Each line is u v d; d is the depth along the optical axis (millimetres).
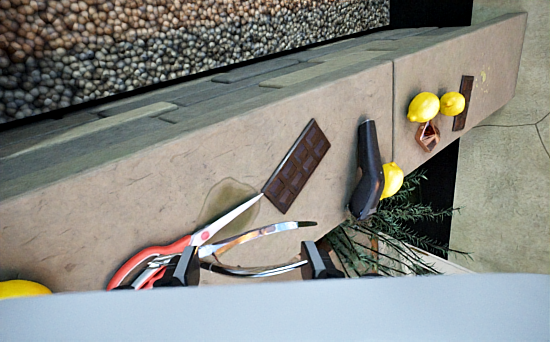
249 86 730
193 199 402
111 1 697
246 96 633
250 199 460
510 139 1164
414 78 662
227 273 181
